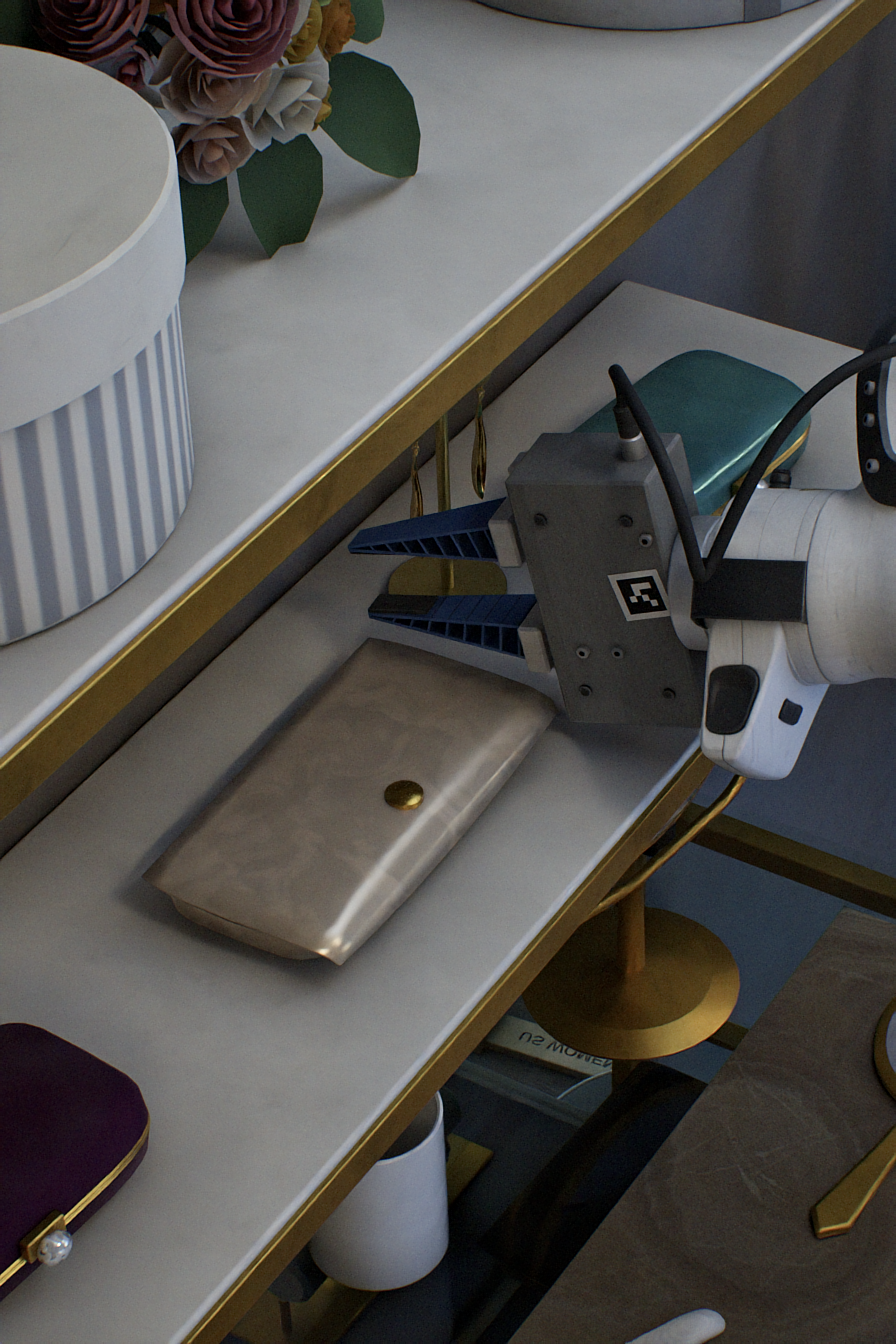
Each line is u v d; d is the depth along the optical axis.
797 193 1.956
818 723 2.332
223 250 1.153
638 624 1.379
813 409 1.654
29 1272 1.184
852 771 2.444
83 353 0.919
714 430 1.565
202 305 1.123
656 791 1.415
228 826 1.362
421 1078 1.281
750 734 1.322
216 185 1.112
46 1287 1.190
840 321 2.096
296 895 1.326
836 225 2.033
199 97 1.078
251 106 1.103
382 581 1.545
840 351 1.698
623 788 1.415
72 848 1.395
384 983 1.320
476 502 1.596
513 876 1.371
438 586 1.532
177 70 1.070
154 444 0.979
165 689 1.477
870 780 2.494
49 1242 1.168
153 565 0.998
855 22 1.314
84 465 0.947
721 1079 1.779
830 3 1.303
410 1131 1.680
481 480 1.523
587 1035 1.801
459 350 1.099
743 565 1.317
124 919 1.357
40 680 0.953
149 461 0.978
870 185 2.063
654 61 1.264
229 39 1.051
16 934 1.351
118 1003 1.315
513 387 1.680
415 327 1.105
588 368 1.692
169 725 1.462
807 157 1.951
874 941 1.865
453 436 1.651
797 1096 1.766
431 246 1.150
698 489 1.530
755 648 1.321
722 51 1.269
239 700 1.475
